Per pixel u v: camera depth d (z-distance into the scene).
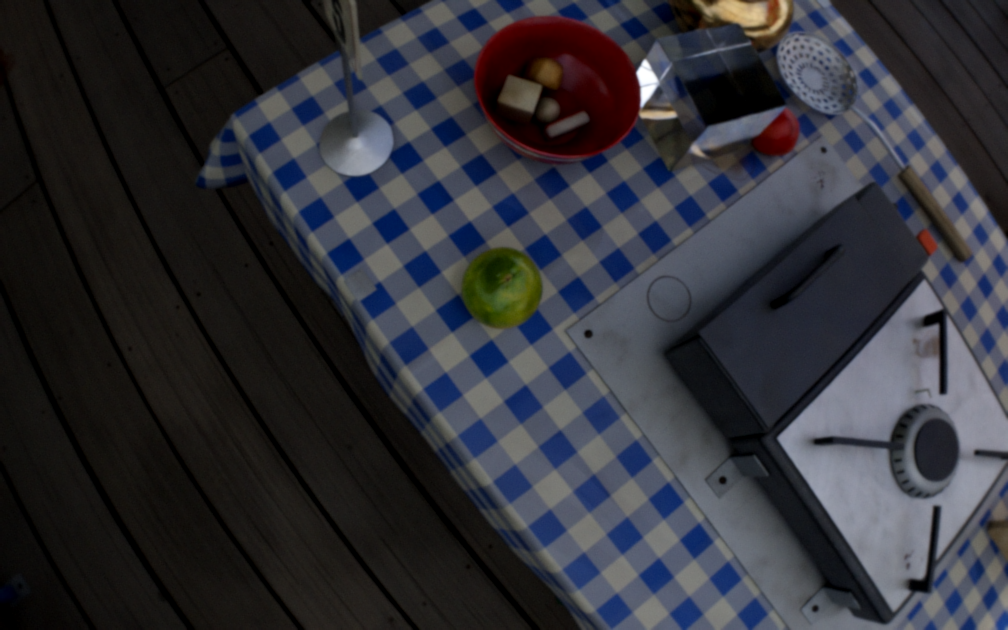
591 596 0.569
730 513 0.601
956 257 0.718
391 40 0.664
